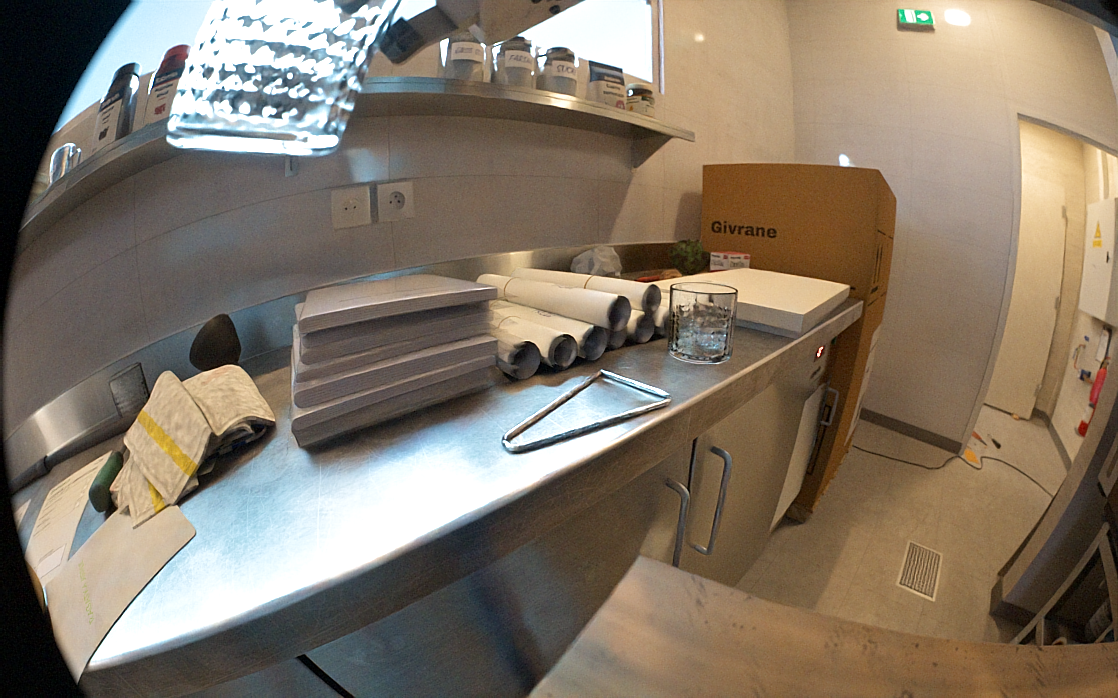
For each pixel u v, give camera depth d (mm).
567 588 359
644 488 403
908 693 78
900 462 1647
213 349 313
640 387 377
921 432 1805
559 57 674
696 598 137
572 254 1014
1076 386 1348
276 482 213
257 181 420
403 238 696
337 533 181
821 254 1035
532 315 508
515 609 310
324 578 149
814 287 801
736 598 135
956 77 975
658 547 478
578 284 586
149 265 282
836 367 1108
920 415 1797
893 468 1608
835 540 1233
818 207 988
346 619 157
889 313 1803
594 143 957
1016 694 52
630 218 1150
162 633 61
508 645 318
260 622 114
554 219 957
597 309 430
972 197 1225
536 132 824
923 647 94
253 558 144
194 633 79
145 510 125
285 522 178
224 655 91
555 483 255
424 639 240
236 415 234
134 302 269
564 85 664
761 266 1200
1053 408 1710
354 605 161
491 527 224
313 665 175
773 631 118
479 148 741
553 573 335
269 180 439
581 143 928
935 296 1568
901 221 1582
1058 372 1703
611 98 781
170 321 353
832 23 1310
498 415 328
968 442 1744
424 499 220
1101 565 371
